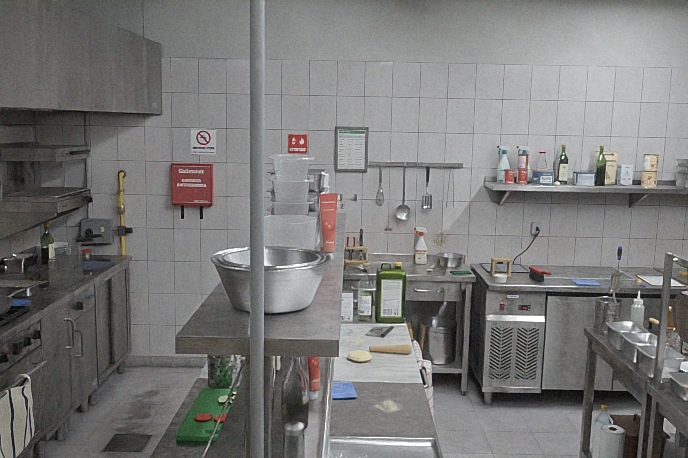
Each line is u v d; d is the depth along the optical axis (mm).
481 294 4801
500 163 5075
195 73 5076
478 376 4846
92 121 5133
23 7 2926
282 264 1357
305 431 1402
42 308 3711
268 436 1132
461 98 5094
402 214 5167
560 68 5055
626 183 5079
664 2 4979
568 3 4984
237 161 5173
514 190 4895
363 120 5121
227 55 5054
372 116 5116
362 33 5024
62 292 4056
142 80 4611
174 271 5308
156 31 5031
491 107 5101
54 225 5256
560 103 5094
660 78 5062
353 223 5240
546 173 4899
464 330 4894
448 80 5073
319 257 1276
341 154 5151
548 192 5195
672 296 4634
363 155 5151
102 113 5124
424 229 5166
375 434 2295
